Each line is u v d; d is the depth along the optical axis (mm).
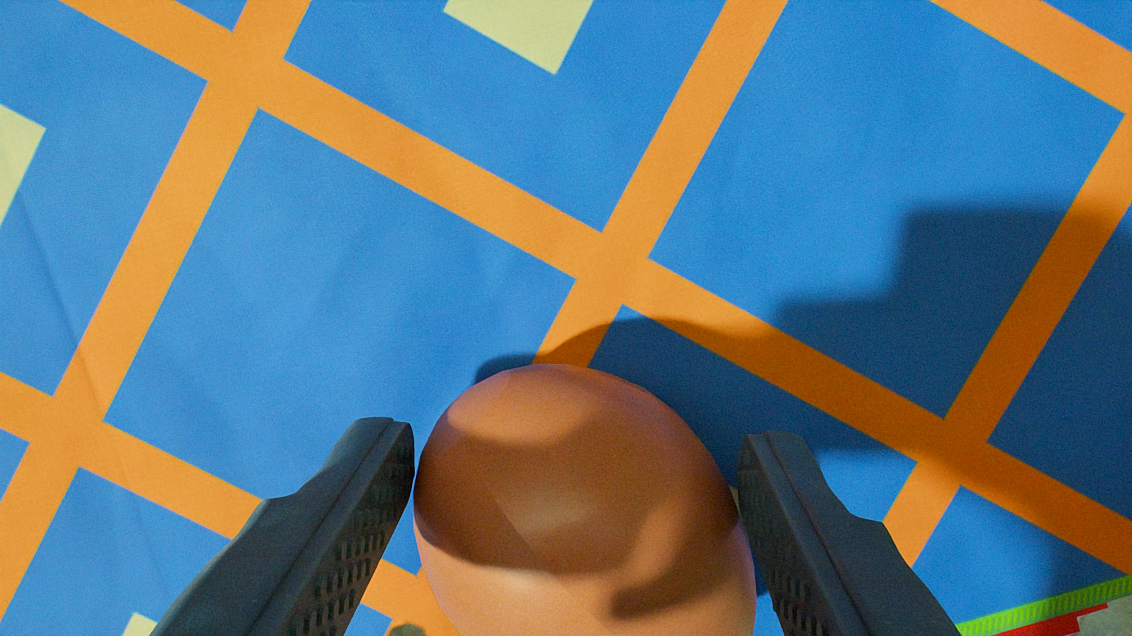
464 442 137
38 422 182
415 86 177
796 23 178
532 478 130
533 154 179
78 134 176
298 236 179
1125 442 190
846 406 187
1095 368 188
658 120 179
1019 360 187
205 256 179
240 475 185
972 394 188
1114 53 180
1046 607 194
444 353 183
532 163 179
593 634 129
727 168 180
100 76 175
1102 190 183
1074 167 183
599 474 131
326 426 184
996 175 182
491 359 184
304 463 185
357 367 183
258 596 93
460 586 134
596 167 180
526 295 182
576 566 127
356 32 175
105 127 176
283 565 100
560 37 176
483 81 177
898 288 184
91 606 187
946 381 187
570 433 134
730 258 183
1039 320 186
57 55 174
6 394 181
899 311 185
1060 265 185
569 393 141
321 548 105
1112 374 188
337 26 175
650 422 141
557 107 178
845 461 188
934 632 91
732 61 178
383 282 181
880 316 185
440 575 137
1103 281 186
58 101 175
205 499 185
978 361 187
